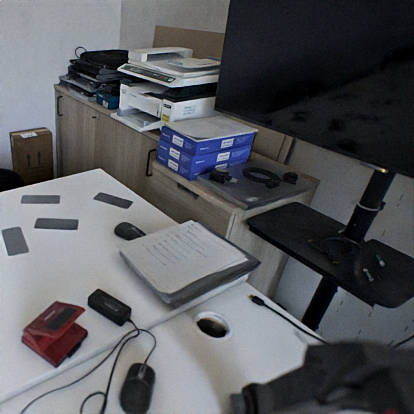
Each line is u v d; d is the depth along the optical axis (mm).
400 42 854
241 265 977
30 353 783
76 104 2288
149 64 1624
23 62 2301
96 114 2044
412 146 894
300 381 448
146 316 873
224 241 1064
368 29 902
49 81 2441
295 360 790
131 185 1889
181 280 919
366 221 1105
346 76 978
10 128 2469
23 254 1076
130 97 1738
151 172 1704
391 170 951
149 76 1561
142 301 915
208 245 1046
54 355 755
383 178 1035
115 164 1986
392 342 1344
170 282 912
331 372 362
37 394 721
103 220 1238
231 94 1336
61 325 735
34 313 880
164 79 1490
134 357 795
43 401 709
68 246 1111
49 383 742
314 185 1298
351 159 1357
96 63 1926
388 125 926
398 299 922
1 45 2192
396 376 306
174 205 1477
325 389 368
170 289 891
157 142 1610
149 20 2213
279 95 1168
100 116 2009
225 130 1390
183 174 1395
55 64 2405
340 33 960
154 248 1033
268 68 1173
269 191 1256
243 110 1310
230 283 976
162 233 1097
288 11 1062
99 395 720
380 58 898
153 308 895
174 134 1396
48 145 2492
